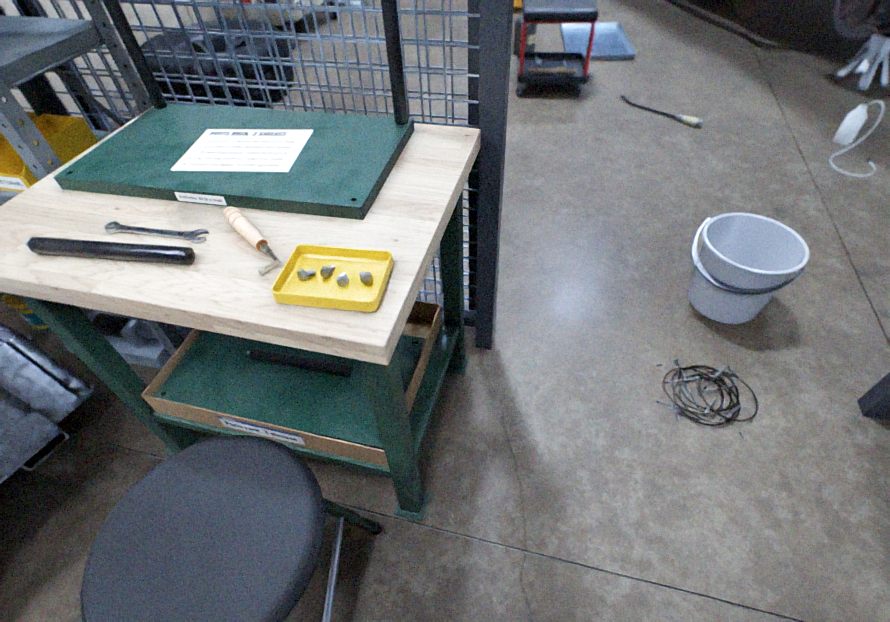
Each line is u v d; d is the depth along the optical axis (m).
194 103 1.092
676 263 1.681
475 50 0.897
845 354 1.392
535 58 2.688
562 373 1.383
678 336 1.460
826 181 1.991
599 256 1.720
